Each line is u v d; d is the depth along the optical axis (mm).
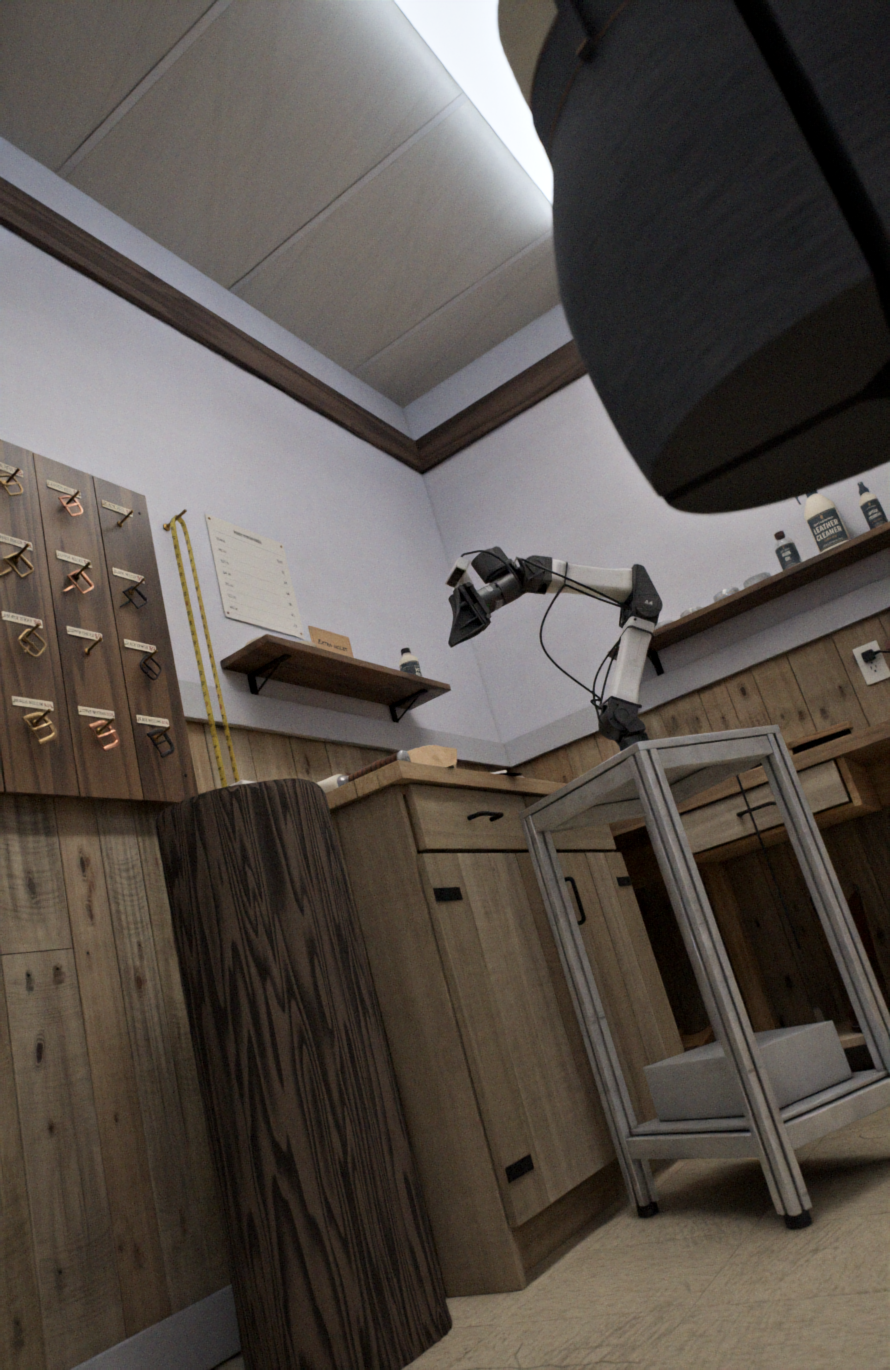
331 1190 1357
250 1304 1345
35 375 2105
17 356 2080
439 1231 1593
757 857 2815
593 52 601
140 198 2597
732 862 2854
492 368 3581
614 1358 1134
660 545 3114
